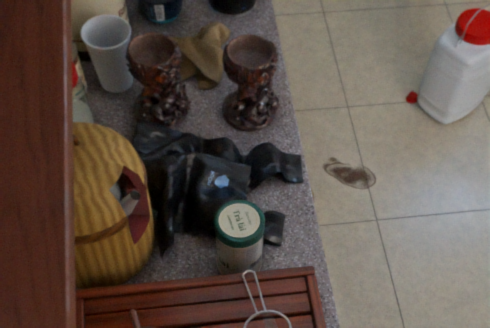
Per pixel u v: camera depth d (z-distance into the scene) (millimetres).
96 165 862
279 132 1167
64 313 421
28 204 456
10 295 425
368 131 2284
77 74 1049
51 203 457
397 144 2263
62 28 533
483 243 2097
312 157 2225
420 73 2415
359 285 2013
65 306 423
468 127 2309
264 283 963
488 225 2128
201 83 1207
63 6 544
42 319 418
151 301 943
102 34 1150
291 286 963
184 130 1161
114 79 1160
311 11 2539
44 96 500
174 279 1028
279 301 951
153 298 946
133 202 890
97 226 866
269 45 1075
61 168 471
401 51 2462
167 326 929
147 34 1072
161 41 1085
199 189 1040
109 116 1168
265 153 1097
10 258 437
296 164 1132
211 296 951
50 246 442
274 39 1268
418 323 1963
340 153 2237
